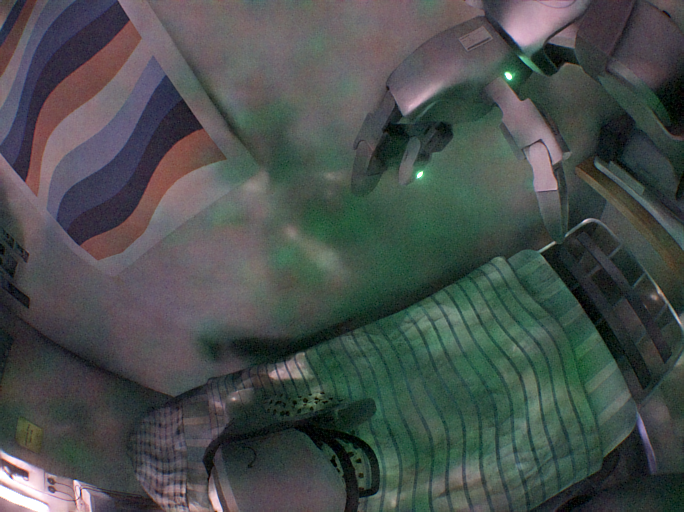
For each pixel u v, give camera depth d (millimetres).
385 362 328
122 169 188
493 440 199
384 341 348
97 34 90
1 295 204
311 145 232
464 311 322
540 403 197
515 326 273
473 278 342
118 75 127
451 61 96
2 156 92
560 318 244
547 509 130
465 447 209
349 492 66
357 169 194
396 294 449
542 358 229
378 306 464
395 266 390
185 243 275
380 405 291
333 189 273
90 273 261
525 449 171
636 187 203
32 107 92
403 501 190
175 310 356
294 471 67
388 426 268
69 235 203
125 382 531
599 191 279
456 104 123
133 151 181
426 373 293
